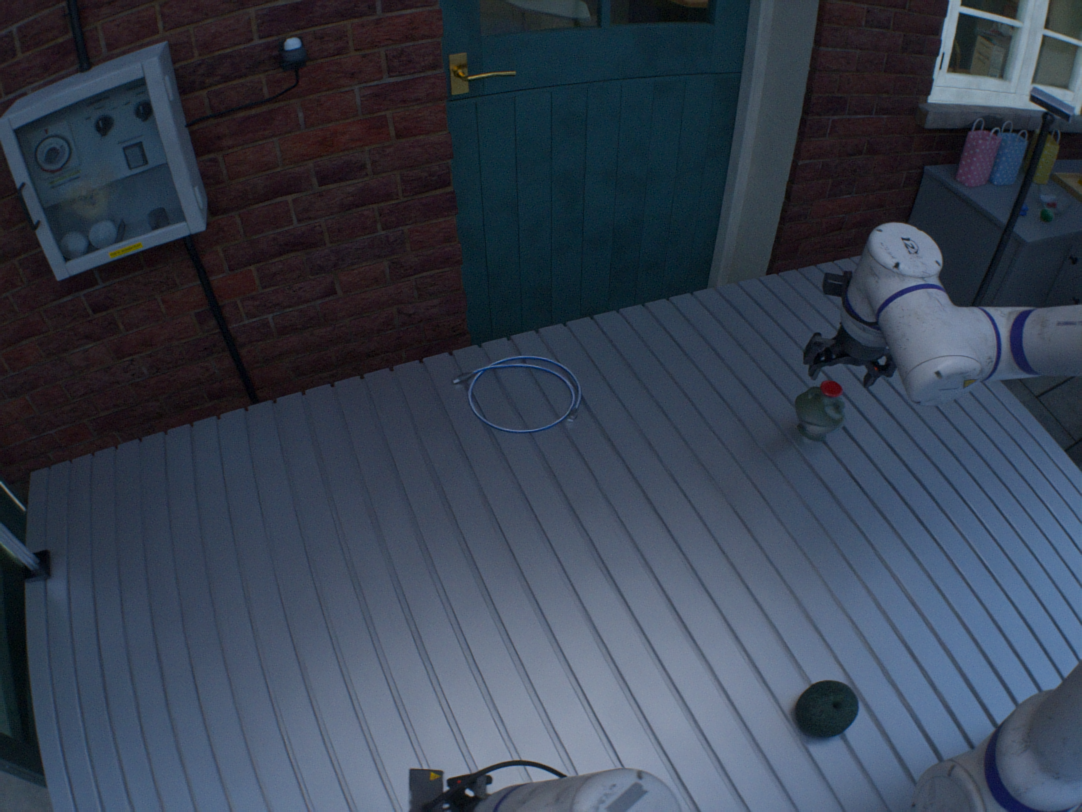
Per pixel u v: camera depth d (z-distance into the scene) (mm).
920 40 1500
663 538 1016
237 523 1023
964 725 759
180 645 863
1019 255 1663
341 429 1165
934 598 918
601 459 1122
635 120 1739
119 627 871
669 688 848
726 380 1248
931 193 1919
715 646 889
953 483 1072
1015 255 1678
